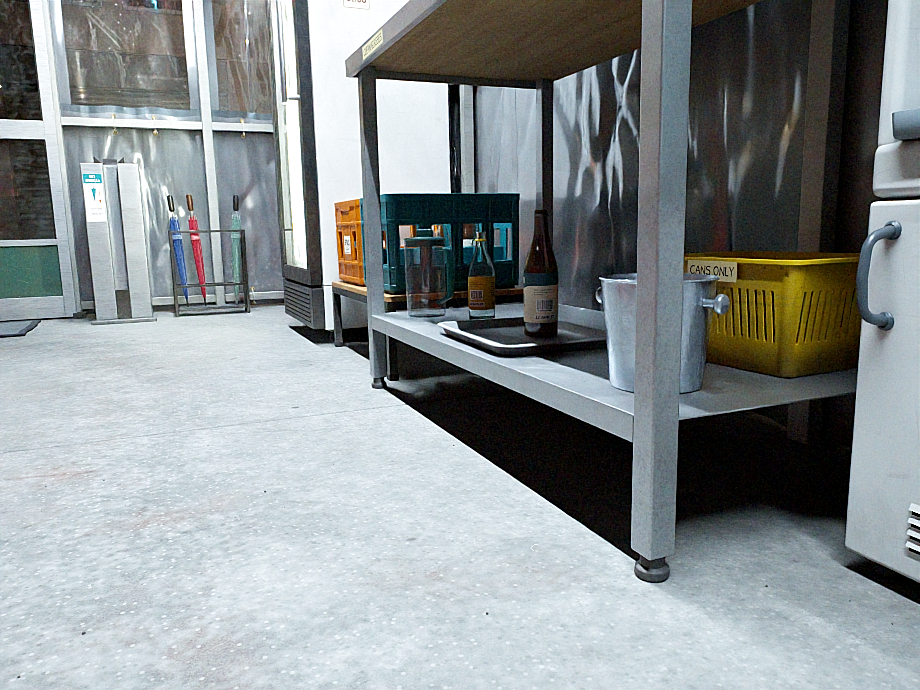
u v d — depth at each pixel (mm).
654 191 768
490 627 756
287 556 931
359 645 728
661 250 774
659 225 768
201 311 3895
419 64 1768
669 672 674
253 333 3002
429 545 955
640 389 820
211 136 3856
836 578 845
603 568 881
